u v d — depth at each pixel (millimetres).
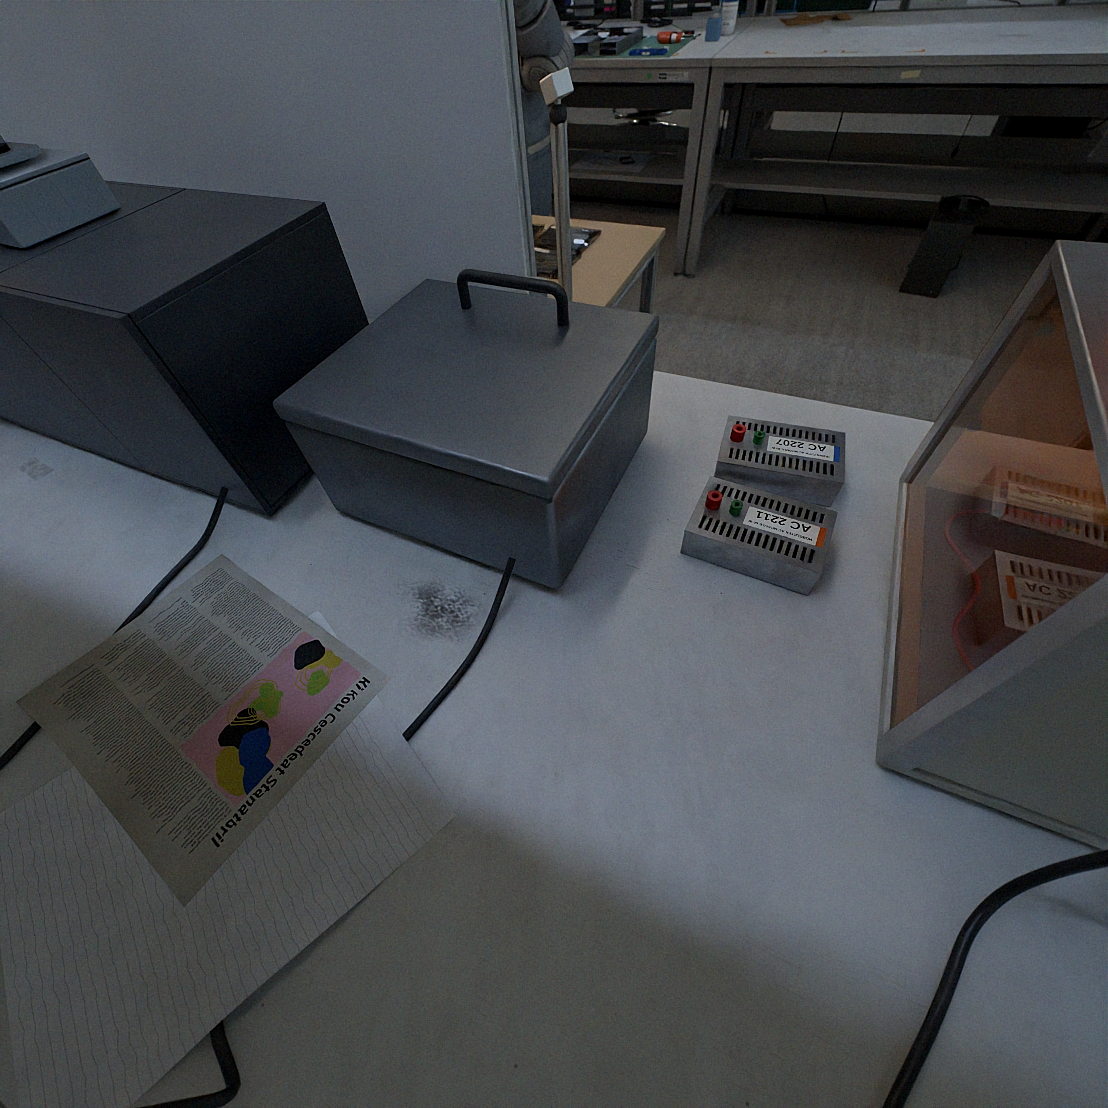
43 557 604
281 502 614
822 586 500
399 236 794
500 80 583
